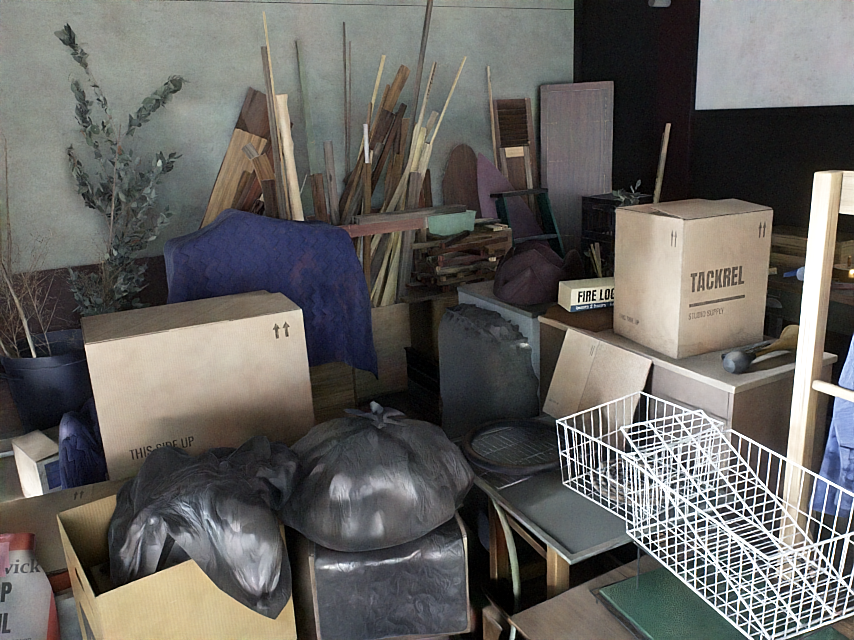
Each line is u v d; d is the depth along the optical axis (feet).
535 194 16.976
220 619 5.641
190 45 13.161
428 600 6.284
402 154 15.049
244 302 8.940
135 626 5.234
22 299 11.689
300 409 8.842
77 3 12.198
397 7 14.833
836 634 5.194
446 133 15.990
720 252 7.012
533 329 9.077
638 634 5.460
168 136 13.324
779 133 13.011
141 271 12.097
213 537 5.213
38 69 12.143
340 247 11.385
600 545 5.840
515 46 16.325
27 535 6.709
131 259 12.346
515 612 6.581
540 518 6.290
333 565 6.092
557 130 16.841
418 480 6.005
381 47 14.859
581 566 7.857
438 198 16.253
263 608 5.313
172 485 5.556
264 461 6.059
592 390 7.832
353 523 5.983
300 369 8.760
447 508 6.091
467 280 13.045
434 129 15.831
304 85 14.130
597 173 16.802
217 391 8.345
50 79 12.255
